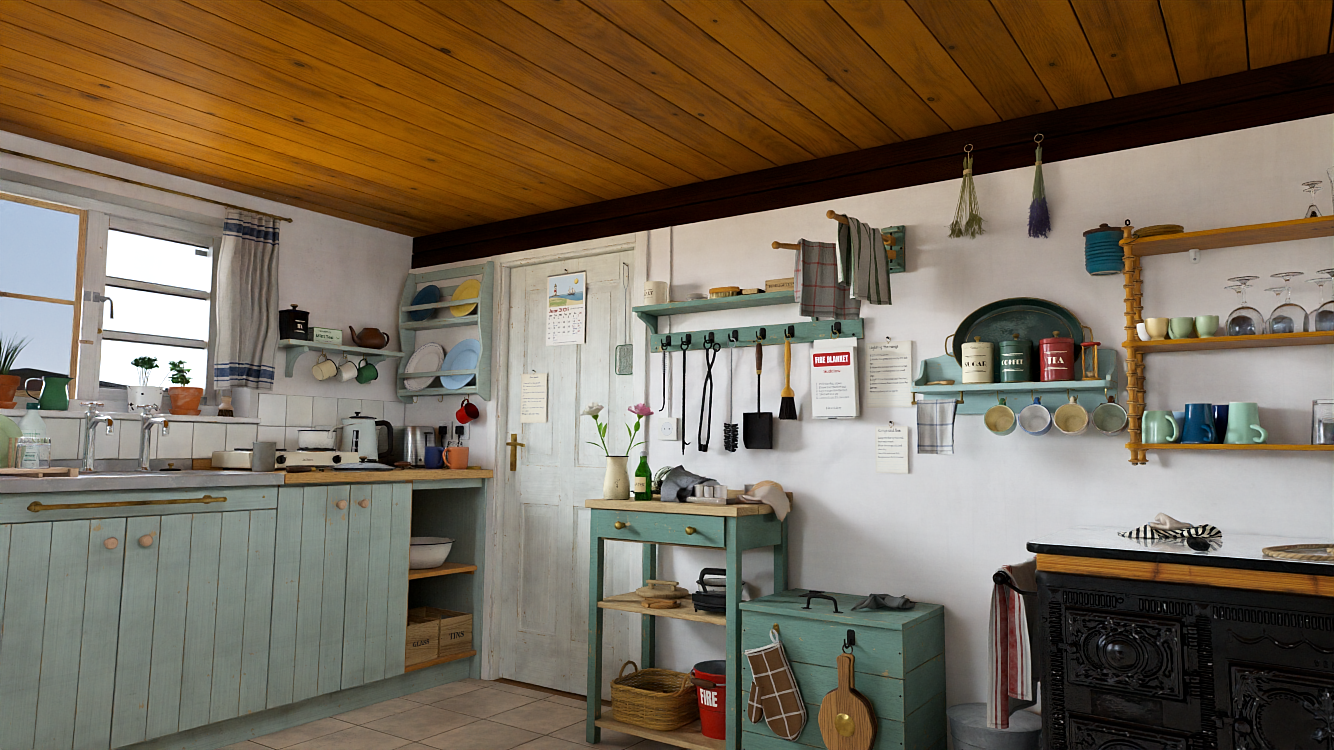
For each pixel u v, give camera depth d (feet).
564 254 11.902
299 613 9.961
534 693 11.480
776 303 9.885
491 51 7.351
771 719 8.216
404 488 11.200
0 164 9.452
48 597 7.993
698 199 10.771
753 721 8.314
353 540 10.563
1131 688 5.842
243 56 7.542
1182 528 6.936
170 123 9.141
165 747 8.950
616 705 9.553
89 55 7.600
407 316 13.443
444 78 7.898
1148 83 7.892
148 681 8.650
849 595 9.088
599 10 6.647
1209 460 7.519
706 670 9.499
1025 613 6.634
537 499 12.013
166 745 8.959
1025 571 7.122
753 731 8.406
